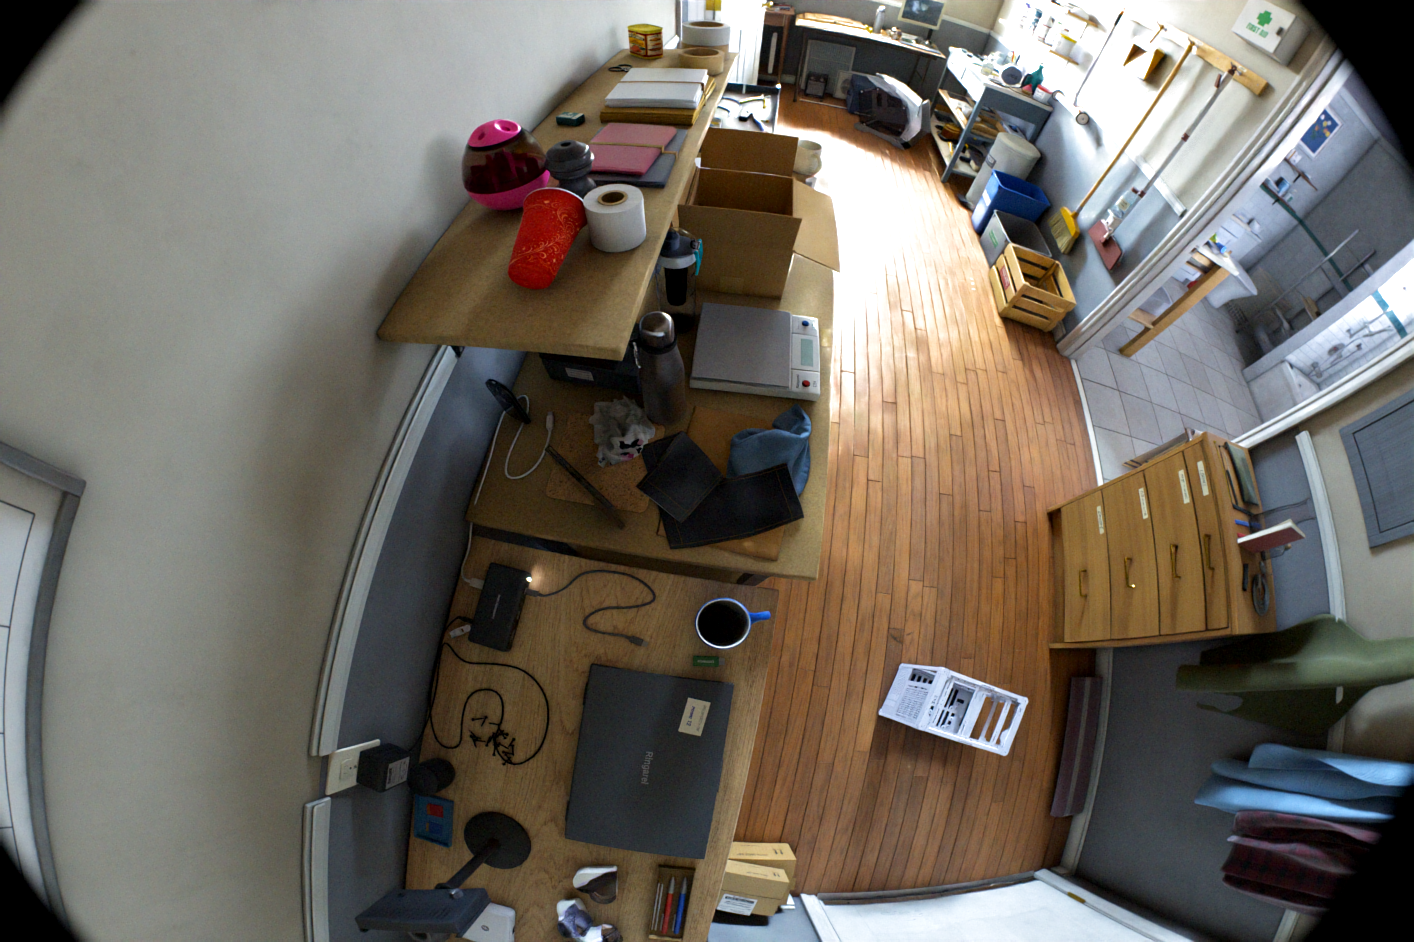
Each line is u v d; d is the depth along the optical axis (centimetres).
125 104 8.4
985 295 203.0
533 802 59.8
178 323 20.5
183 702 21.8
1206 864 45.5
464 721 64.7
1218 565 72.2
